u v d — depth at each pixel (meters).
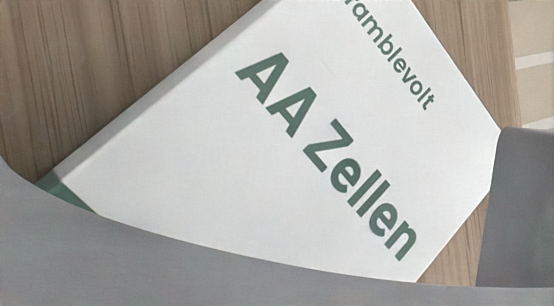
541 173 0.096
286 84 0.144
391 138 0.160
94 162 0.122
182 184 0.131
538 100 1.292
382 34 0.158
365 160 0.156
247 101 0.139
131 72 0.140
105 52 0.137
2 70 0.127
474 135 0.175
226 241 0.136
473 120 0.175
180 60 0.146
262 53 0.140
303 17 0.146
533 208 0.097
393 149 0.160
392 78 0.160
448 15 0.190
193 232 0.132
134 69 0.141
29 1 0.129
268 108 0.141
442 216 0.169
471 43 0.196
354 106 0.154
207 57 0.136
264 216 0.141
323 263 0.149
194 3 0.148
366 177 0.156
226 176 0.136
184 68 0.140
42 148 0.131
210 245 0.134
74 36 0.134
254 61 0.139
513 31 1.251
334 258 0.151
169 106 0.129
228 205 0.136
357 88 0.154
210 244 0.134
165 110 0.129
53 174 0.126
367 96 0.156
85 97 0.135
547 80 1.306
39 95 0.130
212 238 0.135
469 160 0.174
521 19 1.263
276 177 0.143
